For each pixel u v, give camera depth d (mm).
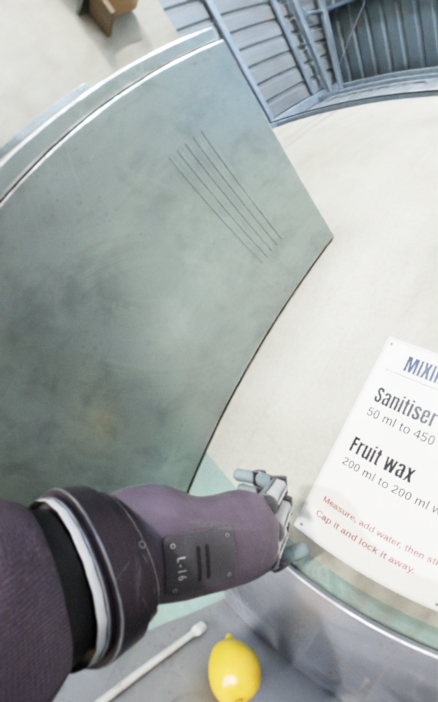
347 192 609
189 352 293
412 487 256
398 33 1673
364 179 624
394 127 799
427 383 315
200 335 306
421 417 295
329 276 465
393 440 289
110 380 185
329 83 2084
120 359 198
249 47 1290
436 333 358
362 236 500
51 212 93
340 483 273
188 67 151
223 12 893
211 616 145
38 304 98
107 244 160
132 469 208
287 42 1533
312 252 474
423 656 132
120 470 190
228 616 161
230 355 363
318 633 160
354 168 677
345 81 2327
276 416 348
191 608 181
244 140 270
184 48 133
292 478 296
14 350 76
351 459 287
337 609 180
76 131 86
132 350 212
